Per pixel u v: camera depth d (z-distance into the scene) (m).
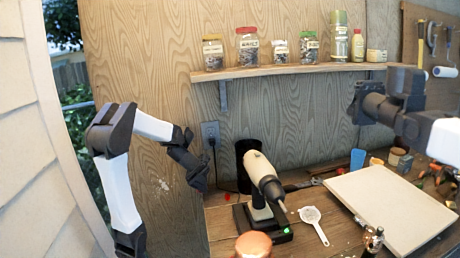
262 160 0.548
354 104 0.427
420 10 0.762
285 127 0.870
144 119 0.516
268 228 0.566
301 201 0.724
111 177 0.417
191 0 0.650
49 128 0.434
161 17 0.653
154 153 0.812
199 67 0.734
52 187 0.421
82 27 0.611
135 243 0.459
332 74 0.827
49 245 0.353
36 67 0.392
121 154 0.416
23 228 0.297
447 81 0.947
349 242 0.517
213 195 0.816
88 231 0.534
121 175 0.441
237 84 0.777
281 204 0.418
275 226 0.568
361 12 0.753
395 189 0.600
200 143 0.830
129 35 0.654
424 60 0.862
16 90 0.331
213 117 0.804
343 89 0.859
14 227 0.276
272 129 0.863
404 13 0.756
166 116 0.772
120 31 0.643
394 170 0.798
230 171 0.895
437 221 0.427
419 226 0.434
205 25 0.688
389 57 0.847
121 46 0.661
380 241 0.363
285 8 0.708
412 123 0.257
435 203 0.490
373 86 0.399
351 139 0.959
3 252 0.234
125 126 0.426
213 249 0.566
